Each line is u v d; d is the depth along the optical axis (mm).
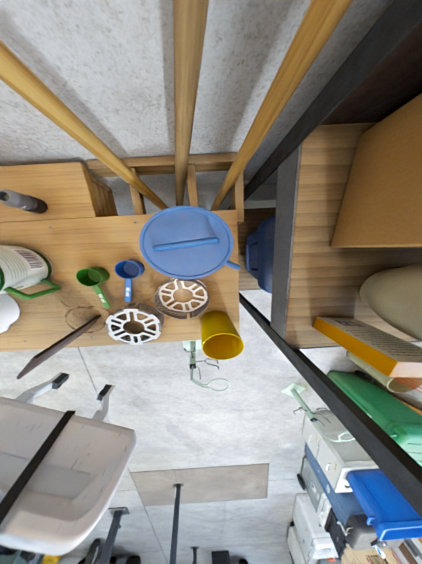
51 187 301
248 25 135
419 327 173
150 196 343
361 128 196
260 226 435
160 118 223
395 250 245
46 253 339
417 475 133
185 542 2736
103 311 385
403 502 1141
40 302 373
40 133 238
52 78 166
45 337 404
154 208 680
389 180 165
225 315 370
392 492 1191
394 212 160
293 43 110
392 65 131
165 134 254
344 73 134
